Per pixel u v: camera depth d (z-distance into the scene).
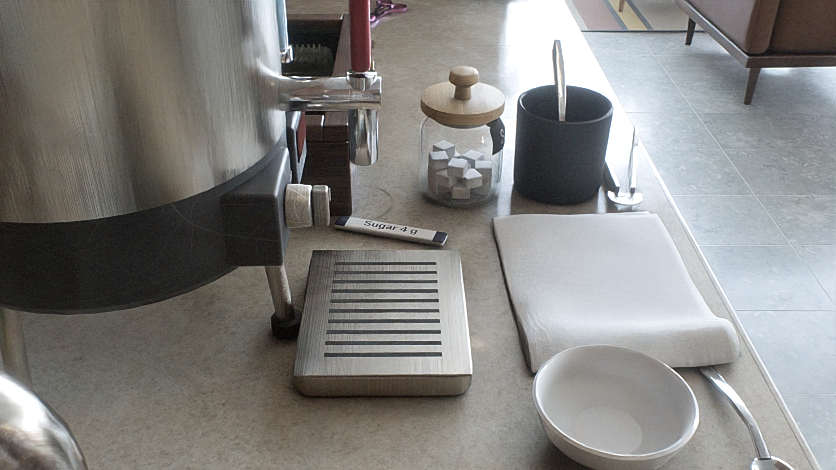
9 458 0.176
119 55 0.396
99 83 0.398
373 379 0.545
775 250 2.341
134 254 0.452
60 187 0.420
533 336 0.590
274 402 0.553
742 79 3.411
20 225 0.431
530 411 0.547
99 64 0.394
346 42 0.874
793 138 2.949
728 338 0.580
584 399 0.543
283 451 0.517
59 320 0.624
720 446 0.523
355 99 0.507
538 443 0.524
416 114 0.942
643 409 0.535
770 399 0.559
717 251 2.334
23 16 0.373
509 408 0.550
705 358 0.577
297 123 0.564
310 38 0.963
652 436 0.516
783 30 2.977
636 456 0.468
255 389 0.563
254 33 0.457
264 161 0.497
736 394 0.545
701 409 0.550
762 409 0.551
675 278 0.662
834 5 2.932
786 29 2.974
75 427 0.532
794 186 2.654
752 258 2.306
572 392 0.544
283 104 0.509
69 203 0.426
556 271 0.673
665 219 0.753
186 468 0.505
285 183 0.505
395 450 0.518
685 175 2.710
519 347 0.602
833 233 2.418
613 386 0.549
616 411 0.538
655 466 0.480
